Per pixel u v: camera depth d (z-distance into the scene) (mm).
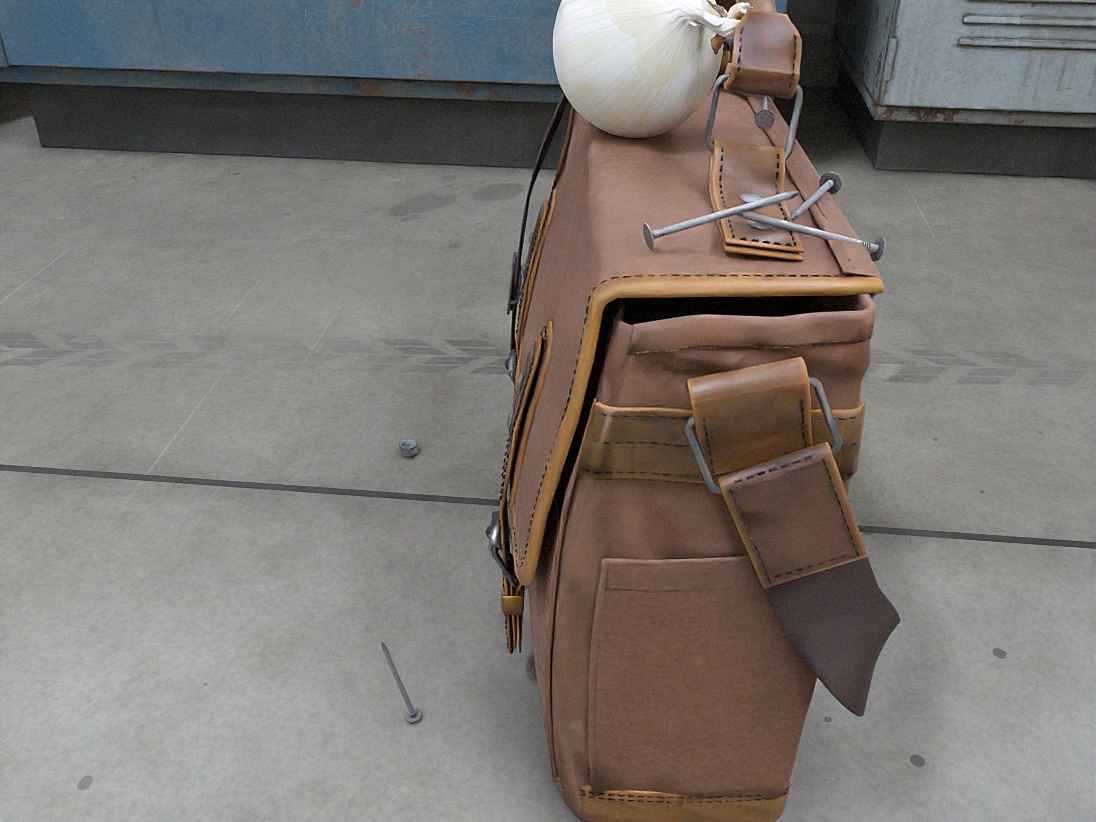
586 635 465
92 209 1288
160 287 1097
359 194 1342
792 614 435
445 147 1430
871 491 797
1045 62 1289
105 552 727
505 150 1423
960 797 559
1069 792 563
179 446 841
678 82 471
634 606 451
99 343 990
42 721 599
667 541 435
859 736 594
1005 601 692
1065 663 644
